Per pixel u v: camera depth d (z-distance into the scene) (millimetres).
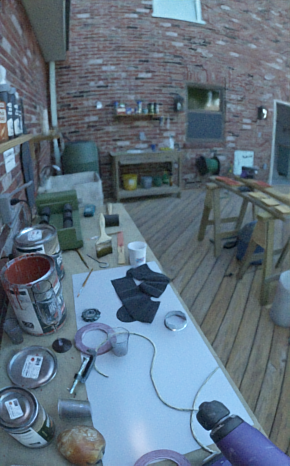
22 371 553
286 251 2269
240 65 3972
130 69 3630
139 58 3561
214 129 4550
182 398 499
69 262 1047
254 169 2444
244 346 1600
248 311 1918
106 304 811
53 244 849
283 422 1003
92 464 335
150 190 4250
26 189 1642
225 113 4413
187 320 734
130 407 483
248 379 1345
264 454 198
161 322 732
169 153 4038
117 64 3532
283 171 6152
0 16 757
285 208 1728
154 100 3994
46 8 1329
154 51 3548
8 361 581
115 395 513
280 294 1662
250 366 1436
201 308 2002
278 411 1082
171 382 543
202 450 372
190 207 4047
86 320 731
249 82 4189
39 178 2447
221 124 4534
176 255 2771
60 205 1405
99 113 3872
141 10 3080
